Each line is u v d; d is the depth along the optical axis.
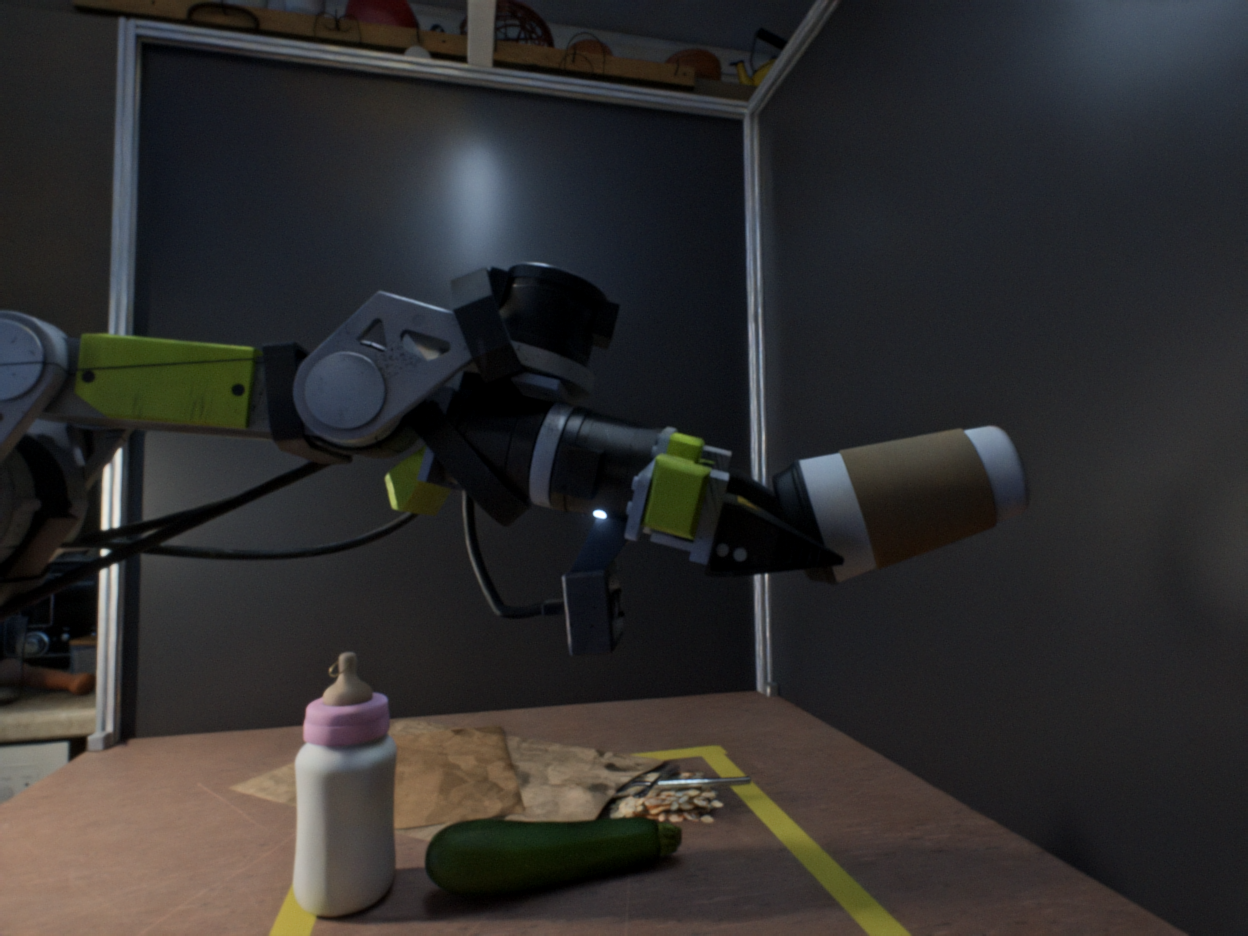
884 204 0.778
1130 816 0.488
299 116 0.968
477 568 0.385
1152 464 0.473
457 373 0.330
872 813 0.634
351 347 0.319
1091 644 0.519
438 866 0.483
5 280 1.223
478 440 0.339
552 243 1.041
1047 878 0.519
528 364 0.335
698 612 1.058
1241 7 0.419
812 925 0.464
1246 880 0.416
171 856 0.570
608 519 0.346
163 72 0.931
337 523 0.946
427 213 1.000
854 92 0.838
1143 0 0.480
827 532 0.312
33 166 1.244
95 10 1.291
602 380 1.045
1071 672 0.536
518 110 1.041
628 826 0.539
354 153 0.982
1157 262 0.470
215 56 0.947
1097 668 0.514
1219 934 0.431
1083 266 0.526
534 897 0.502
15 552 0.323
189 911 0.490
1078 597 0.530
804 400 0.962
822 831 0.600
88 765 0.782
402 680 0.953
